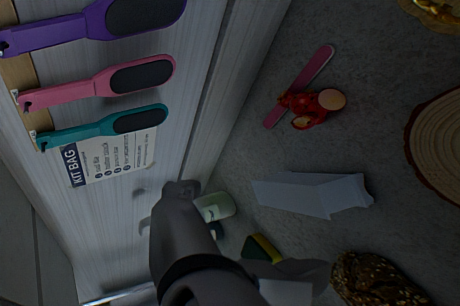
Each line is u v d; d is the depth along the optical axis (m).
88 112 0.436
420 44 0.239
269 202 0.399
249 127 0.495
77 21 0.272
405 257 0.298
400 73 0.259
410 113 0.259
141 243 1.057
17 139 0.445
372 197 0.314
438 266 0.270
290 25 0.359
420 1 0.218
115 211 0.762
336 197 0.314
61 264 0.805
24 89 0.357
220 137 0.561
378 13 0.263
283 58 0.383
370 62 0.280
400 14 0.247
